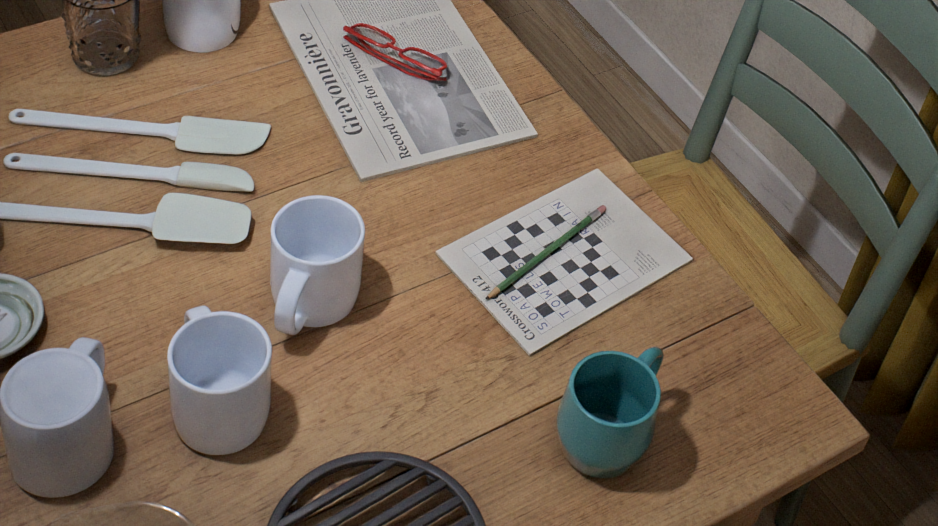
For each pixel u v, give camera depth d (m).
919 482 2.198
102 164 1.453
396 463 1.237
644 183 1.547
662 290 1.440
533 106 1.613
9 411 1.135
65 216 1.397
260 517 1.200
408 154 1.524
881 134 1.741
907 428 2.114
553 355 1.363
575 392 1.288
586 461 1.241
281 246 1.356
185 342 1.228
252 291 1.371
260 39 1.635
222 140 1.499
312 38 1.639
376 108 1.569
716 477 1.288
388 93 1.589
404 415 1.292
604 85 2.772
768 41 2.460
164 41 1.611
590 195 1.518
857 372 2.217
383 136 1.539
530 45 2.830
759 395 1.360
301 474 1.234
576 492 1.257
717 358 1.386
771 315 1.824
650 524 1.244
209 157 1.491
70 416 1.143
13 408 1.142
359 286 1.358
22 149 1.465
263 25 1.653
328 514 1.210
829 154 1.819
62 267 1.363
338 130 1.536
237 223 1.412
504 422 1.301
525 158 1.551
